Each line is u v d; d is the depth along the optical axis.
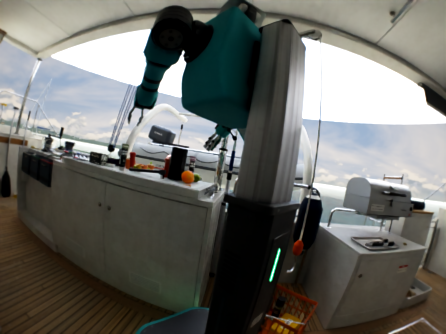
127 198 0.842
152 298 0.836
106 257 0.838
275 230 0.304
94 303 0.638
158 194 0.830
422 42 0.581
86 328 0.438
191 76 0.387
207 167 2.222
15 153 1.248
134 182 0.847
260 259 0.288
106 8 0.863
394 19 0.539
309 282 1.189
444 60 0.556
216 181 1.286
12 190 1.210
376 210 0.904
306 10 0.835
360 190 1.033
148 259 0.819
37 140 1.629
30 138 1.492
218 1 0.900
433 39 0.485
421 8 0.356
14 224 0.812
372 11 0.615
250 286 0.285
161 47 0.348
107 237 0.842
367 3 0.577
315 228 1.124
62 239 0.872
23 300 0.307
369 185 0.942
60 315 0.411
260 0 0.845
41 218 1.033
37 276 0.544
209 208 0.810
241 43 0.355
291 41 0.322
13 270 0.419
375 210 0.905
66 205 0.876
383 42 0.816
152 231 0.824
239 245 0.301
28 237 0.813
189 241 0.809
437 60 0.613
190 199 0.818
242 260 0.291
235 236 0.311
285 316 0.811
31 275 0.512
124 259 0.829
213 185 1.233
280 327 0.713
